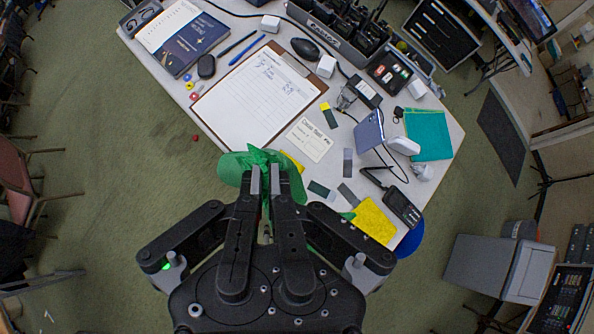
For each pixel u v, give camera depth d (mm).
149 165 1296
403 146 572
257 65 645
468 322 1285
